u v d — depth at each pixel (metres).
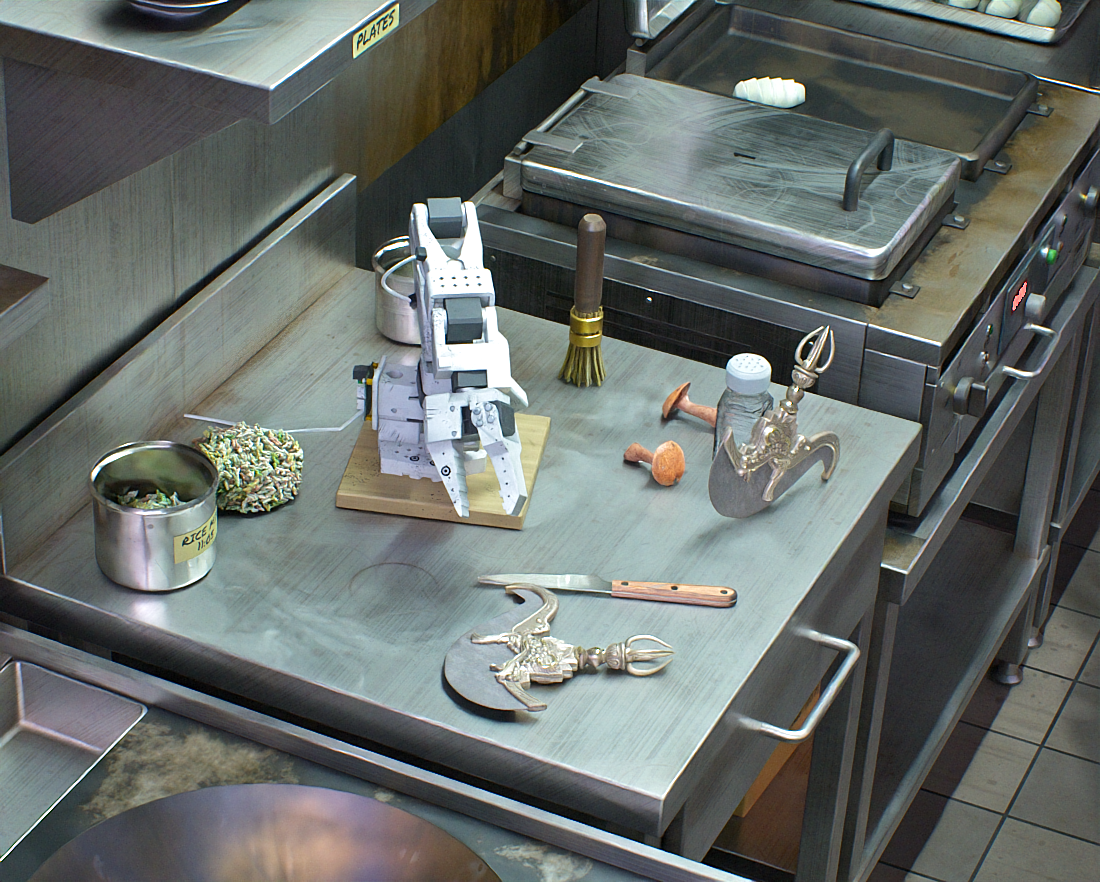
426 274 2.264
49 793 2.197
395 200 2.802
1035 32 3.232
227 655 2.179
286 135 2.541
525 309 2.756
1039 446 3.322
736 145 2.772
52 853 2.039
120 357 2.356
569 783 2.086
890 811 2.982
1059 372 3.262
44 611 2.248
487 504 2.343
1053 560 3.508
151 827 1.947
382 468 2.374
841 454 2.466
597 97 2.851
